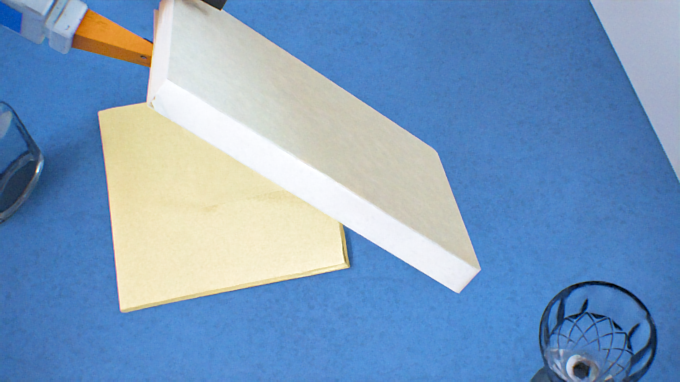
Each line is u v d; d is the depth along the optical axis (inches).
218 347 37.33
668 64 36.84
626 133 39.96
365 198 23.86
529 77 41.13
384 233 24.23
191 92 22.10
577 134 40.04
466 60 41.56
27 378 37.17
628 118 40.22
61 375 37.17
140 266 38.39
